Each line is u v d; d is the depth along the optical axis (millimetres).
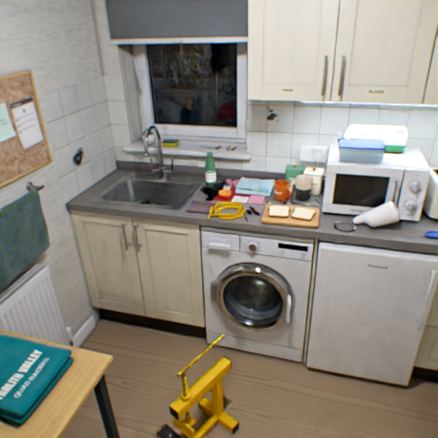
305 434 1926
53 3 1954
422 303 1845
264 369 2289
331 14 1671
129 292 2452
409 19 1606
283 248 1975
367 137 1972
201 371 2289
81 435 1952
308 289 2053
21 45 1789
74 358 1404
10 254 1758
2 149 1742
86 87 2295
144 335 2562
